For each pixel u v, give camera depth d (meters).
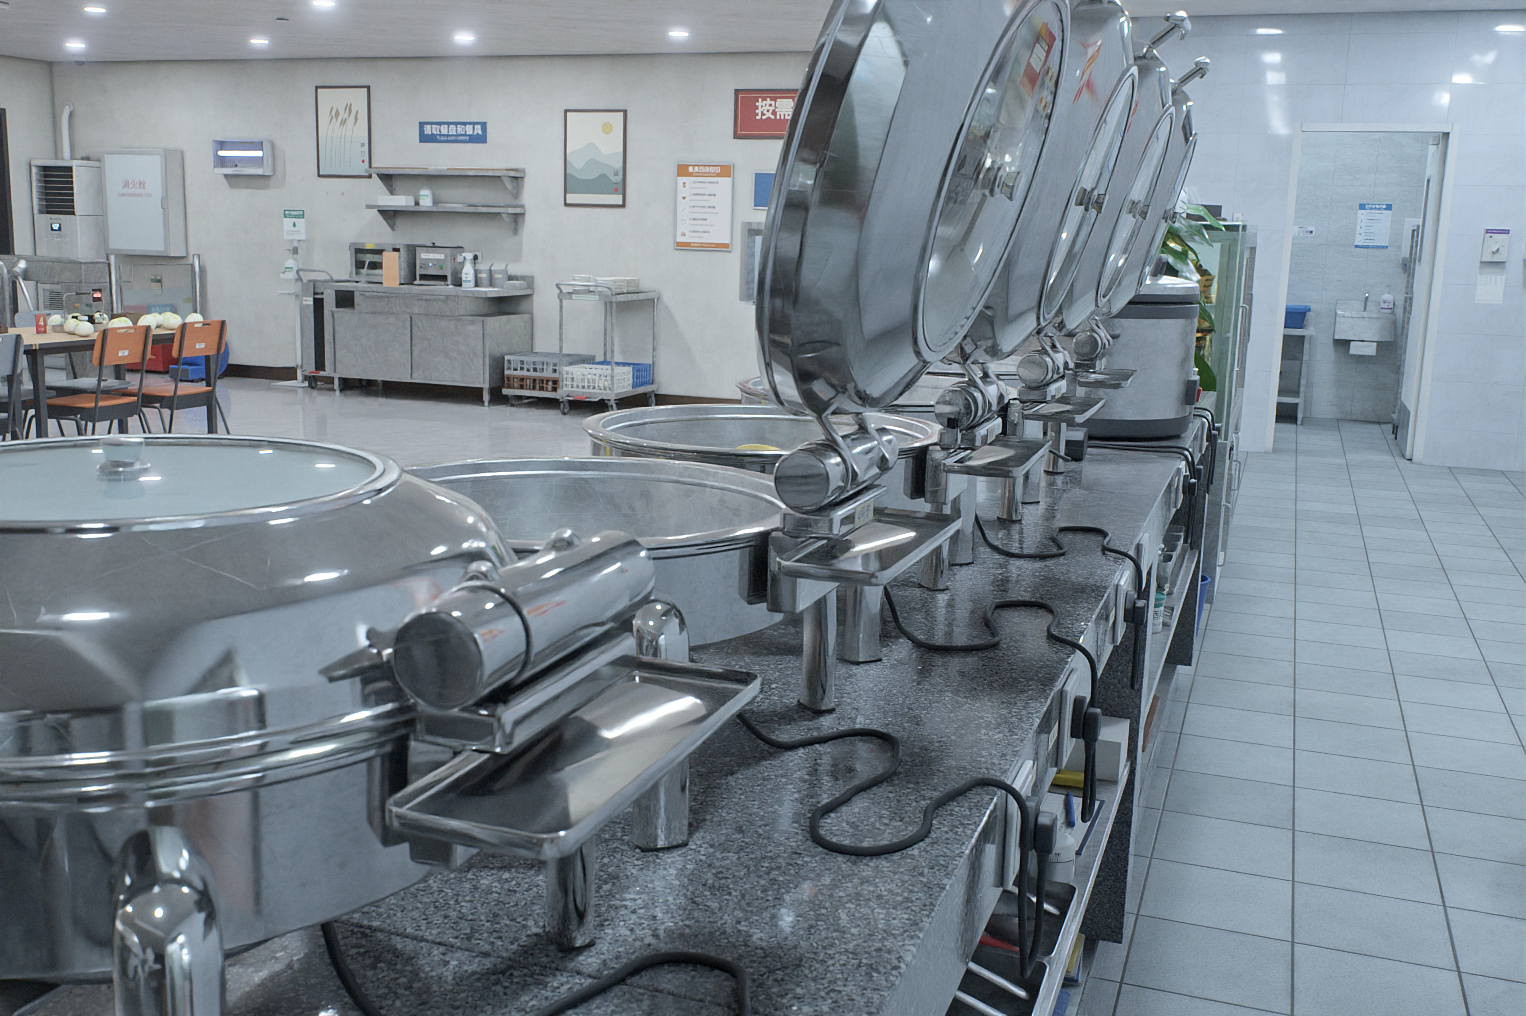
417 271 11.289
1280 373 11.380
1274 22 9.201
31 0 8.810
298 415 10.117
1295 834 3.445
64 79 12.477
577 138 10.939
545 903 0.974
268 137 11.874
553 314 11.255
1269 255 9.433
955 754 1.273
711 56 10.491
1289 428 10.929
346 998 0.849
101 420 7.032
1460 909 3.080
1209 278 6.077
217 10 9.019
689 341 10.906
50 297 12.514
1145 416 3.241
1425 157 11.088
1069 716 1.519
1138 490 2.628
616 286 10.473
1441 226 9.066
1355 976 2.786
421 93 11.334
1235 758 3.939
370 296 10.978
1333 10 8.987
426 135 11.372
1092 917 2.684
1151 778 3.710
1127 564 2.088
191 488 0.749
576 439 9.368
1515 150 8.862
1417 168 11.118
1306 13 9.131
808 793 1.176
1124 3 8.944
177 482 0.763
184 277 12.384
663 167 10.753
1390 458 9.542
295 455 0.870
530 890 0.992
